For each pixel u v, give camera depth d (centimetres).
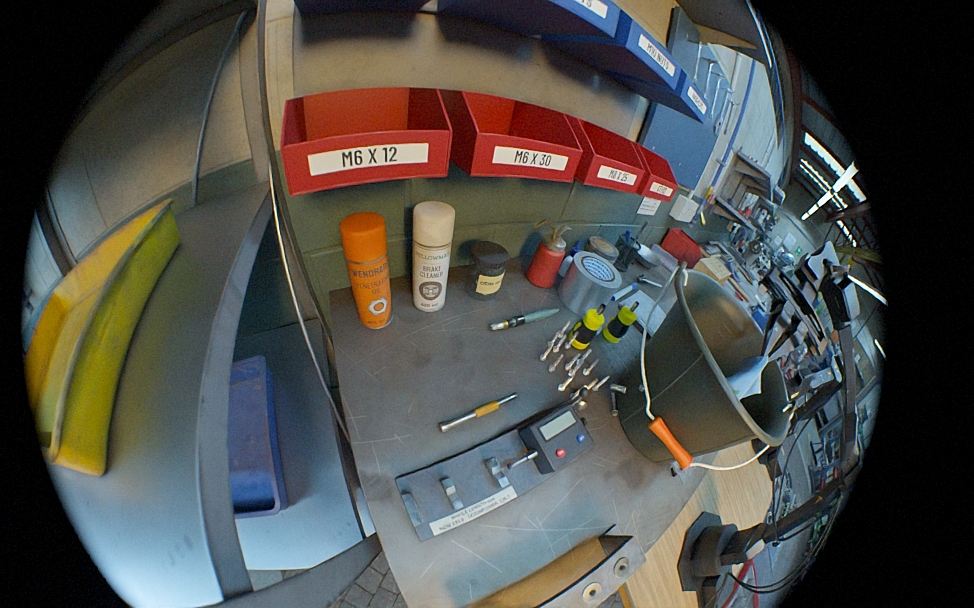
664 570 22.6
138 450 5.5
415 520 22.8
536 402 39.3
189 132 16.0
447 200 45.3
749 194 106.1
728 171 69.5
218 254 16.4
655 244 86.8
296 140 18.9
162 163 15.8
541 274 55.5
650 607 17.3
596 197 58.0
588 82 30.9
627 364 46.0
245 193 25.1
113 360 6.6
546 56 26.0
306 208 35.4
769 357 15.6
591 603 14.0
